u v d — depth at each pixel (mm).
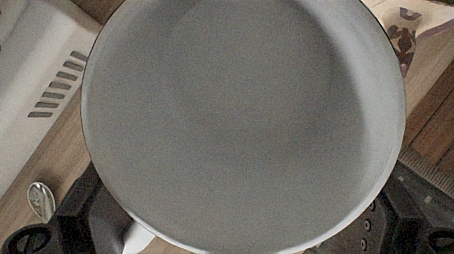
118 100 110
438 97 1052
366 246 98
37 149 330
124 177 105
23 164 313
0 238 336
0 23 215
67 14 235
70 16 236
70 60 265
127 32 93
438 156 1063
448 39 314
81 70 291
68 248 89
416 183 1066
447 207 1068
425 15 212
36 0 232
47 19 233
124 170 106
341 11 82
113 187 100
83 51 274
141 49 118
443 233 83
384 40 78
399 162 1063
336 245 1083
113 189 100
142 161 118
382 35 78
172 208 113
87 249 95
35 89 247
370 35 80
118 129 109
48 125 306
